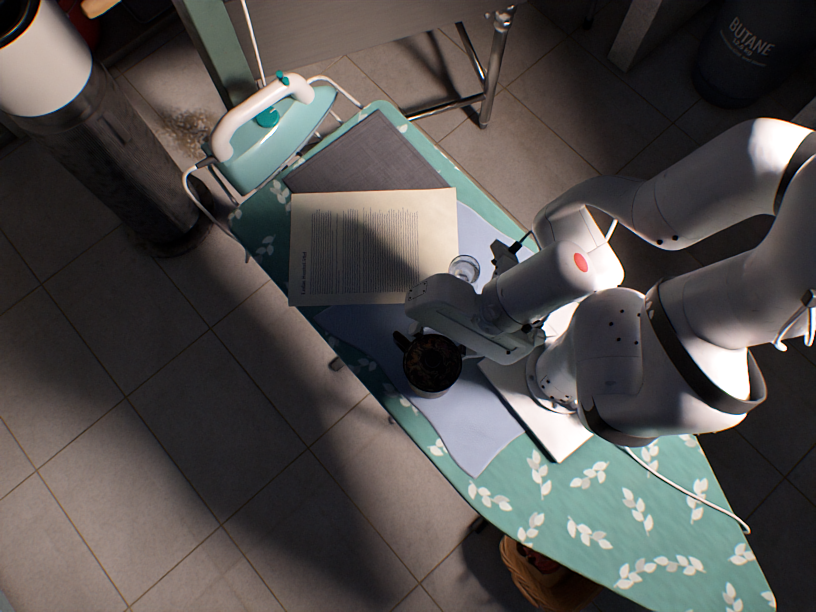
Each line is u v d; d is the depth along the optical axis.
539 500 0.946
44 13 1.181
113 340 1.968
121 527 1.800
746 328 0.542
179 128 2.190
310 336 1.955
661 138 2.130
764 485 1.789
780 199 0.558
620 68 2.209
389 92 2.213
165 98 2.229
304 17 1.387
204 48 1.037
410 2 1.449
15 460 1.865
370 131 1.140
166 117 2.206
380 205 1.094
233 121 1.013
